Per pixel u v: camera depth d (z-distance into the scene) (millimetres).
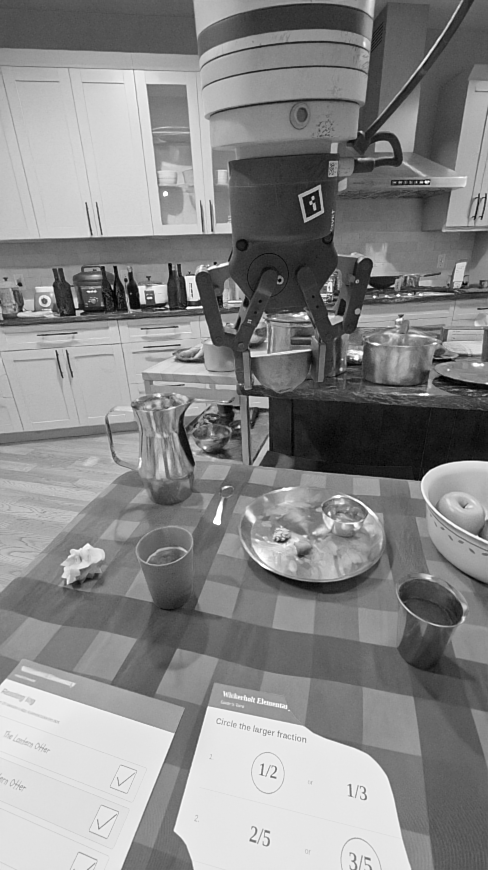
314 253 272
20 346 2496
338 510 660
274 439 1209
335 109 203
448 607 416
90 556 549
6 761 348
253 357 325
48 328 2480
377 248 3200
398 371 814
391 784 323
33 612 499
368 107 2712
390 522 649
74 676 420
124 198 2501
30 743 361
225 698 393
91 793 324
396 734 356
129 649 450
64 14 2335
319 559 571
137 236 2633
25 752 354
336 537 615
